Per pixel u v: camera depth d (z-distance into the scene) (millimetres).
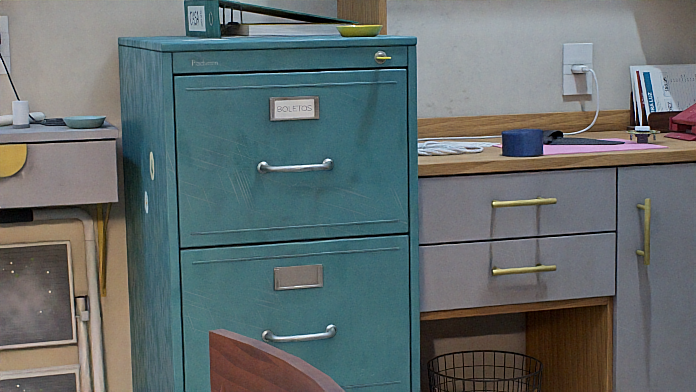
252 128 2417
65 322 2907
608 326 2857
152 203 2559
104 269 2942
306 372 1076
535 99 3219
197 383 2447
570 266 2792
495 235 2734
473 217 2715
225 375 1205
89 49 2904
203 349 2443
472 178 2704
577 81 3234
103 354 2997
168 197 2389
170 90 2366
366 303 2522
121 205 2967
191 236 2410
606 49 3255
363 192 2492
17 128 2685
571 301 2824
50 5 2869
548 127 3222
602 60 3256
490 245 2734
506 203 2684
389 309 2537
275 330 2477
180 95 2372
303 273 2478
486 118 3174
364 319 2525
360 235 2502
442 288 2715
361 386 2539
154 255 2572
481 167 2703
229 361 1197
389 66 2477
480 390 3076
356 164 2481
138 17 2925
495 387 3262
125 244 2980
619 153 2789
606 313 2858
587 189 2780
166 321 2477
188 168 2393
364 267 2512
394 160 2502
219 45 2378
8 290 2873
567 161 2756
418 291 2549
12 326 2873
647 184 2819
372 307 2526
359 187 2489
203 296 2430
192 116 2383
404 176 2511
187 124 2382
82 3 2888
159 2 2934
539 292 2779
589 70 3170
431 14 3117
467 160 2708
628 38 3269
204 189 2406
